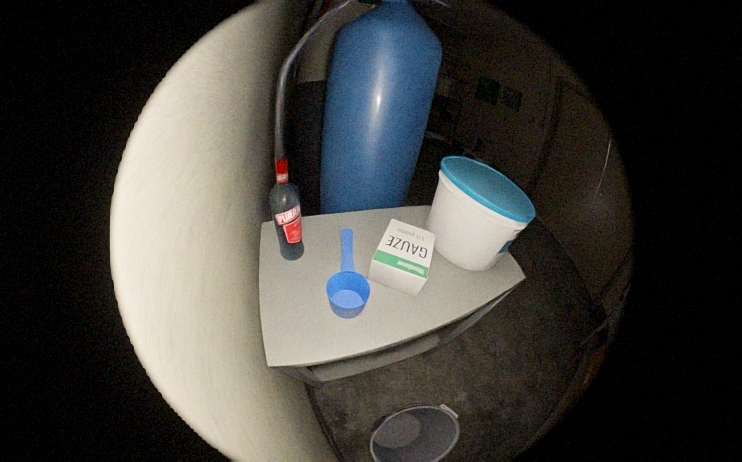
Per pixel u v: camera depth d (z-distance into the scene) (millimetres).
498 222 242
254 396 132
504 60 1396
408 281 264
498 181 310
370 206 576
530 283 1150
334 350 209
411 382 668
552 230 1804
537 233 1703
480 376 677
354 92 363
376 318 249
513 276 334
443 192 303
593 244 1093
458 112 2878
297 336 213
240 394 106
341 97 384
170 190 75
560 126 1209
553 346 734
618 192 503
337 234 349
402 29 227
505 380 636
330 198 598
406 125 426
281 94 246
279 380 257
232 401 83
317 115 746
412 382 668
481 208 248
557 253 1519
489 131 2398
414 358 754
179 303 75
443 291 293
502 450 241
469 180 274
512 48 1059
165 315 53
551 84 895
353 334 229
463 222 281
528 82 1272
